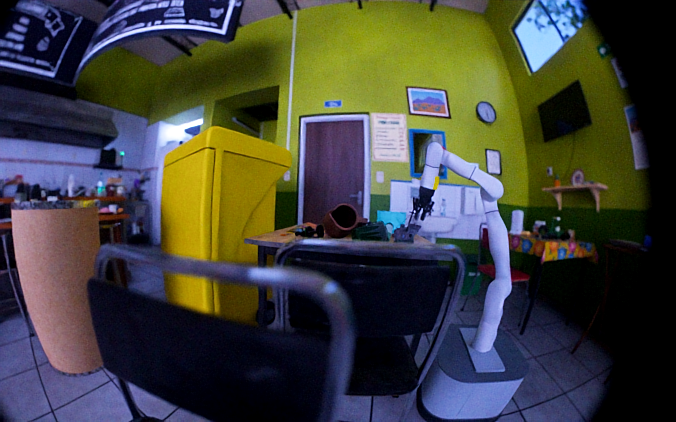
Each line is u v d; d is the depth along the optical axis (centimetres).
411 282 35.1
